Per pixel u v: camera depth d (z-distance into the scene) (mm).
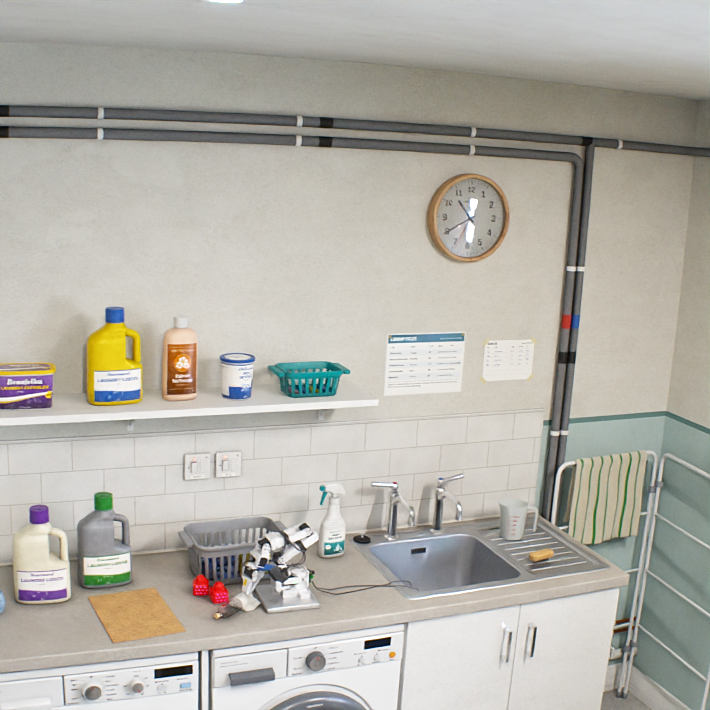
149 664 2649
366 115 3171
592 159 3478
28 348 2933
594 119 3496
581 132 3487
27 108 2737
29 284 2893
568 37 2037
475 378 3545
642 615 4081
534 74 3132
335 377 3126
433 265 3382
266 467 3304
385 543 3400
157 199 2982
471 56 2661
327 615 2856
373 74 3149
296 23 2109
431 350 3449
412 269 3355
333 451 3385
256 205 3103
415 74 3202
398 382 3429
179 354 2957
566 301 3575
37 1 1825
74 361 2995
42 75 2771
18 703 2515
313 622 2809
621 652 4079
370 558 3263
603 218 3603
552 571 3236
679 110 3630
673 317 3832
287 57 3031
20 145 2793
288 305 3217
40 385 2796
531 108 3390
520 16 1771
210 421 3205
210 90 2966
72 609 2783
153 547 3216
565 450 3720
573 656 3232
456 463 3583
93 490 3097
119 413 2838
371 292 3317
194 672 2703
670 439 3902
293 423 3317
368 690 2945
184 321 2957
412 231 3324
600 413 3796
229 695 2769
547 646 3176
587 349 3704
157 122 2928
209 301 3115
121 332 2877
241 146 3042
